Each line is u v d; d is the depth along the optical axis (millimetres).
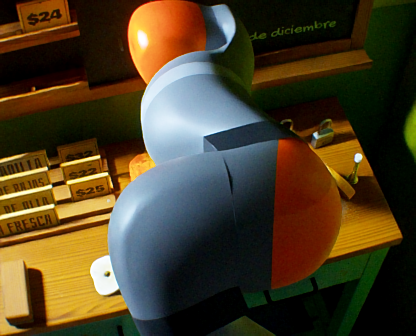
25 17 1088
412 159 1637
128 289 634
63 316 1264
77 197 1384
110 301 1285
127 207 627
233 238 608
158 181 627
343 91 1579
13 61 1198
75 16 1134
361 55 1408
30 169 1414
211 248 608
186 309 626
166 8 945
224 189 615
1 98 1231
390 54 1516
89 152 1425
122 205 635
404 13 1418
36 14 1090
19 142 1411
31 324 1253
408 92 1581
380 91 1617
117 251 631
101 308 1276
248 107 745
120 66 1288
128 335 1398
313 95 1561
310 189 633
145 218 615
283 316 1891
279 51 1364
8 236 1340
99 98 1327
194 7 965
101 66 1274
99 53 1246
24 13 1081
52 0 1077
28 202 1352
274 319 1886
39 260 1330
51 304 1277
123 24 1207
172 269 614
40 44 1134
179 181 621
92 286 1301
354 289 1560
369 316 2127
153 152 789
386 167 1803
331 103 1564
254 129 705
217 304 632
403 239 1784
